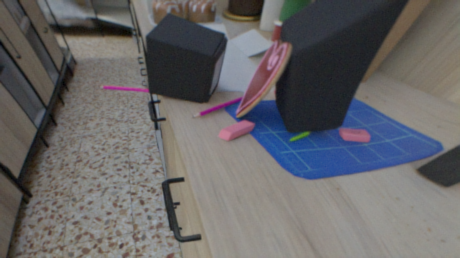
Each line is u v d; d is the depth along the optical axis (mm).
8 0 1661
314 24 185
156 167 1489
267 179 221
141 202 1337
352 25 163
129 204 1330
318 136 266
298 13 208
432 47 343
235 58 432
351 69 183
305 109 223
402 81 370
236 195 209
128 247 1191
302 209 203
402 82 370
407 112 317
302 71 186
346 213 203
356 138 261
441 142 273
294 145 250
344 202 210
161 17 521
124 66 2670
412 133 280
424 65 348
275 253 178
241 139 255
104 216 1289
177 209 684
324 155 244
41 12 2069
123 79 2418
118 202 1339
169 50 239
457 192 224
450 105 319
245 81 360
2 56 1382
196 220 318
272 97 330
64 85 2189
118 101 2071
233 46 477
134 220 1274
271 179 221
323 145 255
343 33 165
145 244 1200
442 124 295
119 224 1261
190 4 527
